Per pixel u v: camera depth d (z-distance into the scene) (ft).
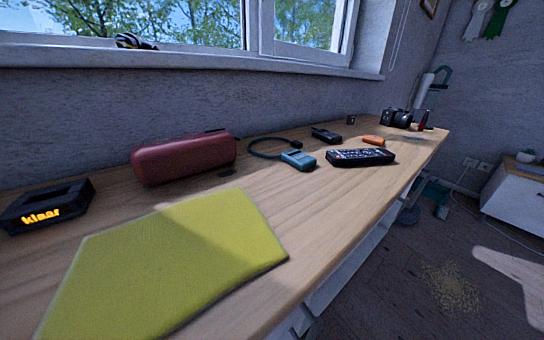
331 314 2.124
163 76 1.047
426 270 2.642
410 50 3.325
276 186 0.894
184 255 0.508
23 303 0.366
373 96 3.001
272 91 1.619
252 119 1.604
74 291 0.390
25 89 0.711
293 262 0.516
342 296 2.324
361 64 3.013
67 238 0.541
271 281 0.462
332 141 1.458
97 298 0.382
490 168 4.042
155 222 0.617
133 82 0.963
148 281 0.430
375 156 1.134
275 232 0.623
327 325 2.016
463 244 3.081
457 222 3.613
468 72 3.998
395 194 0.850
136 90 0.987
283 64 1.465
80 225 0.596
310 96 1.970
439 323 1.994
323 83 2.023
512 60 3.368
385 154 1.161
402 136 1.795
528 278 2.449
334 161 1.094
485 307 2.126
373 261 2.815
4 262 0.448
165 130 1.177
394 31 2.624
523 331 1.866
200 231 0.597
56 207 0.578
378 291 2.375
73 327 0.328
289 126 1.945
